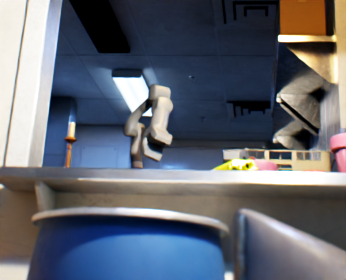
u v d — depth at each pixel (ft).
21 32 7.429
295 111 15.995
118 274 4.594
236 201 6.492
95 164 25.655
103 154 25.774
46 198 6.354
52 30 7.638
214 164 27.192
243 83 21.184
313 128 15.795
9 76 7.239
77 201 6.646
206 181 5.942
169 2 16.191
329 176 5.850
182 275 4.713
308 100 15.445
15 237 6.571
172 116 24.789
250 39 18.005
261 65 19.703
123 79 20.553
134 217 4.774
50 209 6.476
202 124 25.570
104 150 25.831
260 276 3.769
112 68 20.488
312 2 12.932
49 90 7.527
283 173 5.900
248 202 6.477
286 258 3.921
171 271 4.683
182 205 6.529
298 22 12.783
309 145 18.542
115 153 25.742
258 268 3.782
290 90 15.340
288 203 6.436
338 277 4.245
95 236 4.745
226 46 18.516
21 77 7.170
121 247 4.683
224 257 6.305
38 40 7.319
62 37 18.453
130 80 20.608
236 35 17.805
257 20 16.675
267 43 18.201
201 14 16.723
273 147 27.218
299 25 12.759
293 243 4.063
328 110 13.533
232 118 24.482
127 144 25.843
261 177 5.905
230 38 18.003
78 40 18.597
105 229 4.758
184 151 27.521
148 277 4.609
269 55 18.974
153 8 16.532
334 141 6.315
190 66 20.035
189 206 6.518
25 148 6.862
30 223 6.609
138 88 21.259
